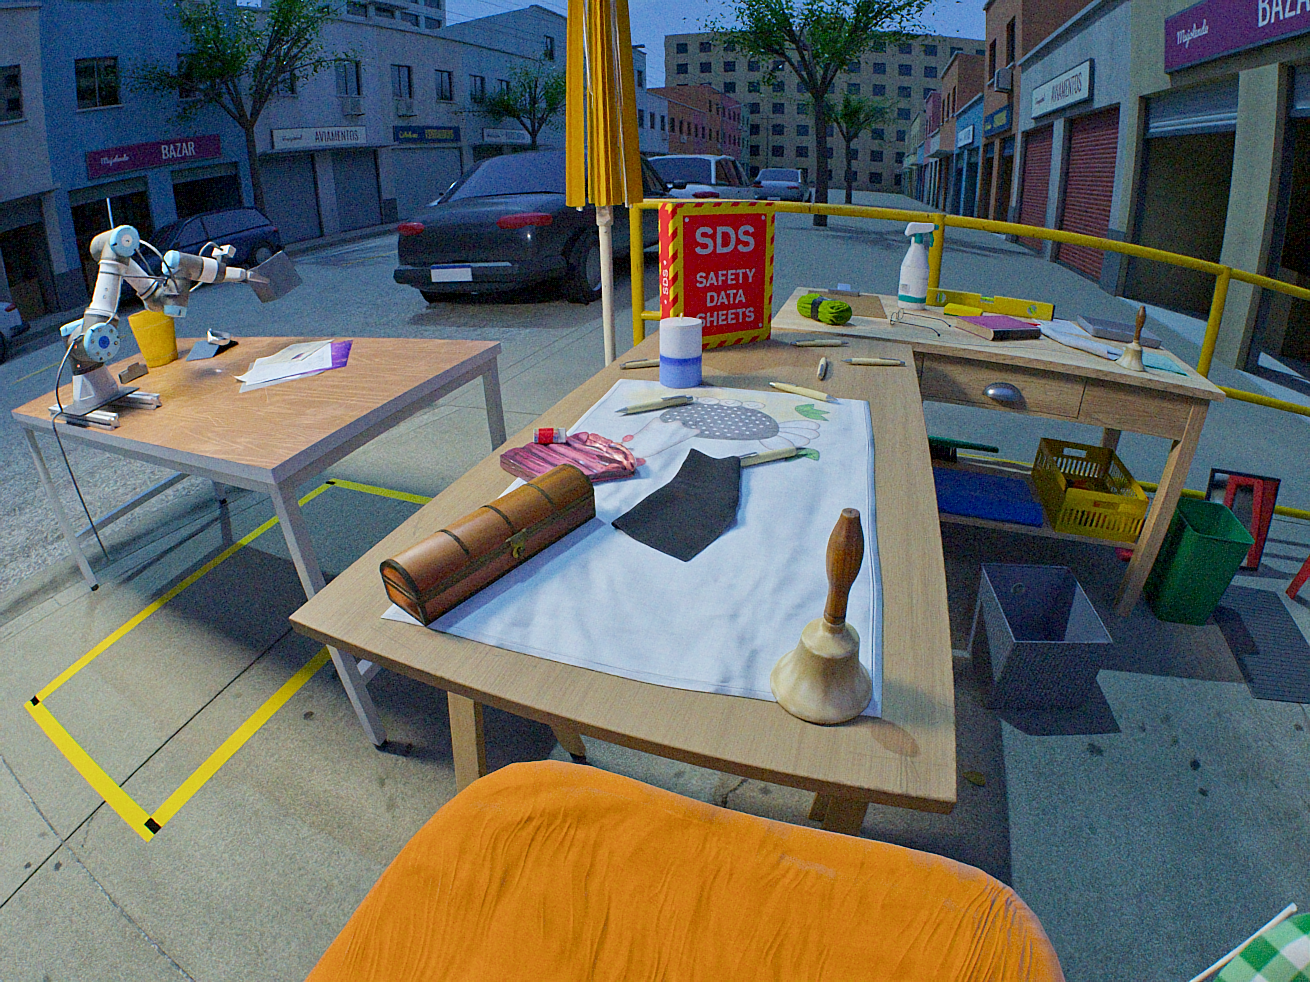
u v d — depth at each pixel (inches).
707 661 19.33
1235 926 25.73
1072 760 43.20
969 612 57.43
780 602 21.87
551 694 18.23
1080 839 36.45
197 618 61.91
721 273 48.67
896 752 15.69
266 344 64.58
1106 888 32.24
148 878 33.00
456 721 31.08
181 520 82.31
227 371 55.34
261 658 56.87
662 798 13.34
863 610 21.22
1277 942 3.99
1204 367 64.64
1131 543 56.72
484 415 116.00
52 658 52.76
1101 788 40.08
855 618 20.86
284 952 30.61
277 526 80.74
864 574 23.11
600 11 50.21
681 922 10.38
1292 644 49.03
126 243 41.56
